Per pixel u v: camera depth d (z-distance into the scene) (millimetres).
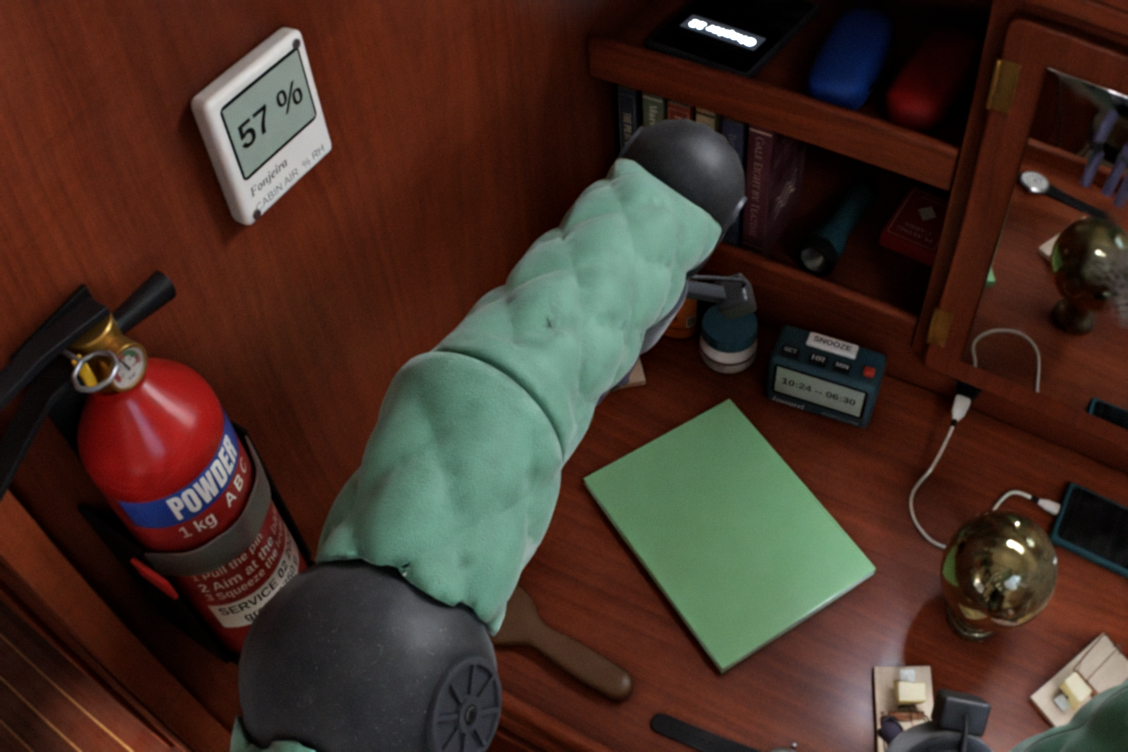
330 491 836
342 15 632
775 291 1035
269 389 715
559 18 873
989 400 971
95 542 605
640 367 1046
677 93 917
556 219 1019
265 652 343
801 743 795
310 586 357
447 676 342
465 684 352
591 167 1045
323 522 843
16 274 483
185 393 523
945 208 1074
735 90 878
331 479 831
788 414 1003
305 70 598
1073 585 856
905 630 849
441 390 397
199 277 611
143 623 674
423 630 347
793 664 840
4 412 506
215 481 542
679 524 924
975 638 828
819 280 997
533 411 401
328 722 328
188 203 578
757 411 1009
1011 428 970
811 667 837
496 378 399
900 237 1050
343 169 697
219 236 613
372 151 718
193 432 519
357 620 342
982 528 763
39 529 515
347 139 688
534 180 948
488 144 853
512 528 387
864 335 1008
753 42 943
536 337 428
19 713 1682
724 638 850
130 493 512
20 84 441
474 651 360
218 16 540
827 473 957
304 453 783
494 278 952
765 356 1051
